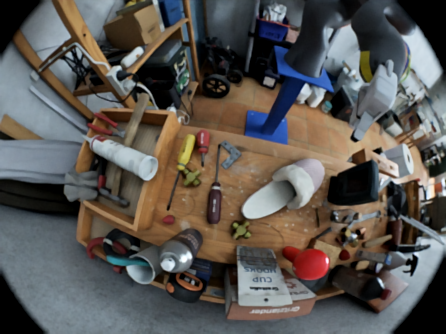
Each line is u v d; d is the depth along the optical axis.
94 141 0.275
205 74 1.555
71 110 0.531
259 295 0.161
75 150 0.447
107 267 0.284
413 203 0.413
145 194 0.274
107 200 0.328
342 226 0.304
